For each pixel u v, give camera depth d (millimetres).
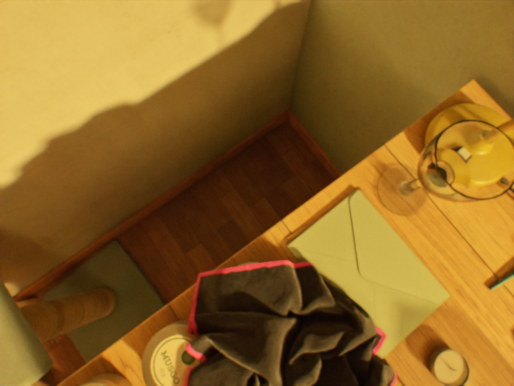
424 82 532
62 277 1092
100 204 850
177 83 615
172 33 498
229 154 1137
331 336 325
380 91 647
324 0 624
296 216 390
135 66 508
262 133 1173
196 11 491
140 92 569
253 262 349
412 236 385
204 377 308
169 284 1088
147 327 362
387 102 649
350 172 403
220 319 321
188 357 324
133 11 422
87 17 389
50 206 701
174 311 367
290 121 1195
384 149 410
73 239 934
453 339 360
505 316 366
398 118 650
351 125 836
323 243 379
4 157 496
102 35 423
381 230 382
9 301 524
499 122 394
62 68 427
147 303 1052
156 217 1138
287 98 1064
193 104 718
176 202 1150
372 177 401
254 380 315
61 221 793
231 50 635
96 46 432
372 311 363
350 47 643
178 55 550
